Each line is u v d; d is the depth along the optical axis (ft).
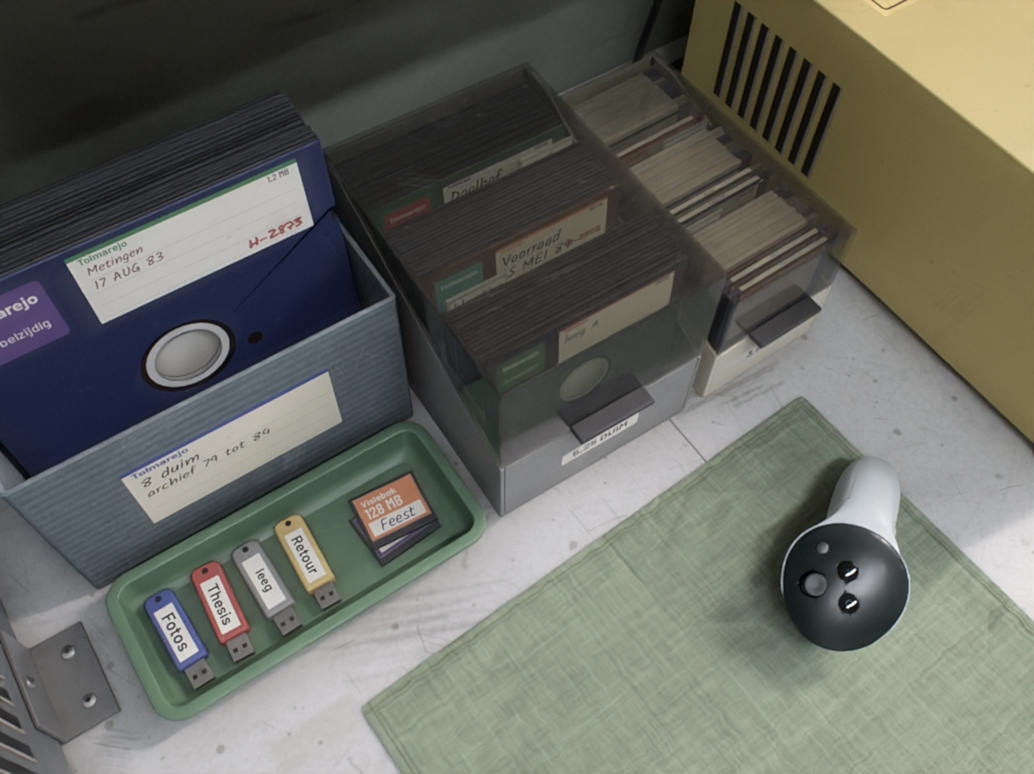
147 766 1.702
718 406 2.108
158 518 1.798
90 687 1.762
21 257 1.434
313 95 2.155
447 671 1.794
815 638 1.748
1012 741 1.746
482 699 1.768
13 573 1.882
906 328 2.227
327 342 1.700
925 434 2.081
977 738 1.748
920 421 2.098
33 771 1.490
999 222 1.843
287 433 1.839
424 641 1.827
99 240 1.461
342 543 1.913
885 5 1.961
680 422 2.086
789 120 2.203
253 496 1.939
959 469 2.038
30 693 1.655
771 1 2.073
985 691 1.792
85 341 1.580
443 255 1.744
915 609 1.872
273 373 1.675
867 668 1.811
